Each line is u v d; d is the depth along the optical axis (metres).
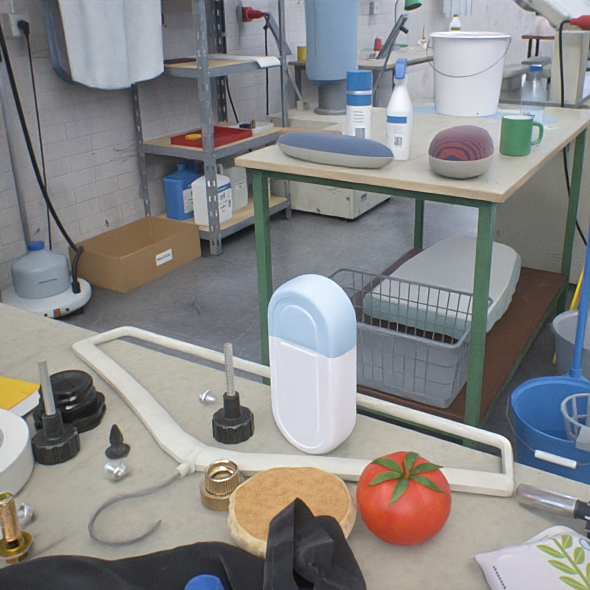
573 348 1.974
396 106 1.666
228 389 0.508
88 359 0.611
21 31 2.696
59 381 0.527
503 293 2.255
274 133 3.605
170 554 0.393
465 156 1.478
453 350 2.025
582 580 0.360
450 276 2.344
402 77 1.638
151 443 0.511
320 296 0.453
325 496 0.425
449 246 2.613
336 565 0.355
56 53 2.739
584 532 0.426
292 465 0.471
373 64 4.173
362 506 0.410
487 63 2.232
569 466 1.538
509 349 2.054
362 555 0.409
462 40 2.202
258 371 0.596
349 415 0.484
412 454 0.426
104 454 0.499
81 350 0.624
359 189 1.632
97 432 0.524
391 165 1.661
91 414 0.526
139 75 2.957
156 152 3.320
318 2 3.578
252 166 1.724
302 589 0.357
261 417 0.542
